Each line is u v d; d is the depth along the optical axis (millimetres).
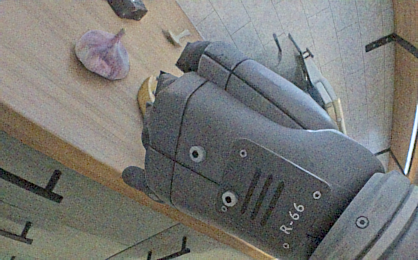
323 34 502
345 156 64
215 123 64
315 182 62
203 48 61
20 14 108
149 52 267
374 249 55
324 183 62
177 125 67
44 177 193
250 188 70
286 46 527
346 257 58
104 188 228
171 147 72
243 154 65
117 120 195
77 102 155
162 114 67
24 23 109
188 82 64
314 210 65
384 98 695
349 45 530
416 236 50
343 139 65
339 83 639
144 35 263
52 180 181
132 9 216
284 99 63
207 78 64
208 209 81
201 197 79
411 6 355
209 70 62
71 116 149
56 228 294
